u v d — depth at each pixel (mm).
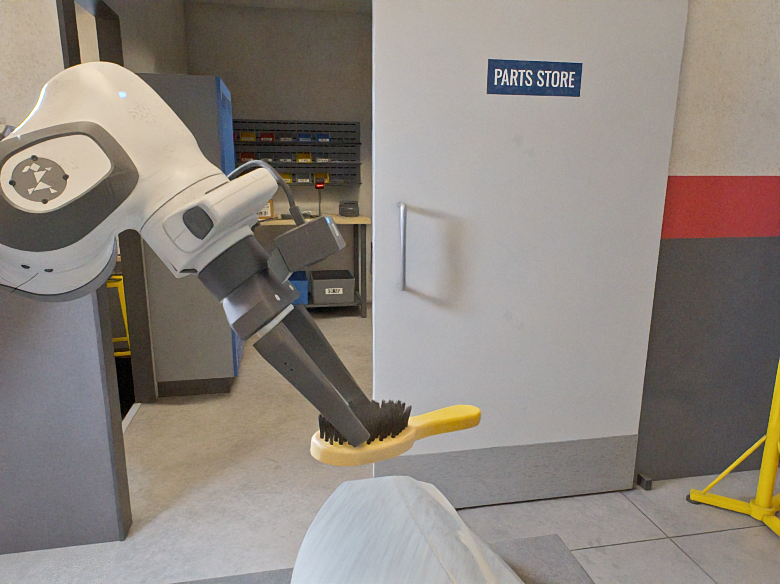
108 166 396
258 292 430
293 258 441
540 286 1992
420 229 1861
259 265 456
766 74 2030
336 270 5275
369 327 4616
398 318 1916
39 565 1836
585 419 2155
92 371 1809
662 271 2131
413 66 1740
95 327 1776
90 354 1796
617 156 1937
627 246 2023
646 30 1857
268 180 421
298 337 519
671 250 2118
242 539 1965
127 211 425
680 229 2105
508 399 2070
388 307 1900
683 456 2349
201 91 2866
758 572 1820
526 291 1986
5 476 1830
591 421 2162
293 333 519
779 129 2091
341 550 560
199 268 449
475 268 1929
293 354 426
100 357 1800
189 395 3211
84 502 1900
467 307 1956
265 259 464
